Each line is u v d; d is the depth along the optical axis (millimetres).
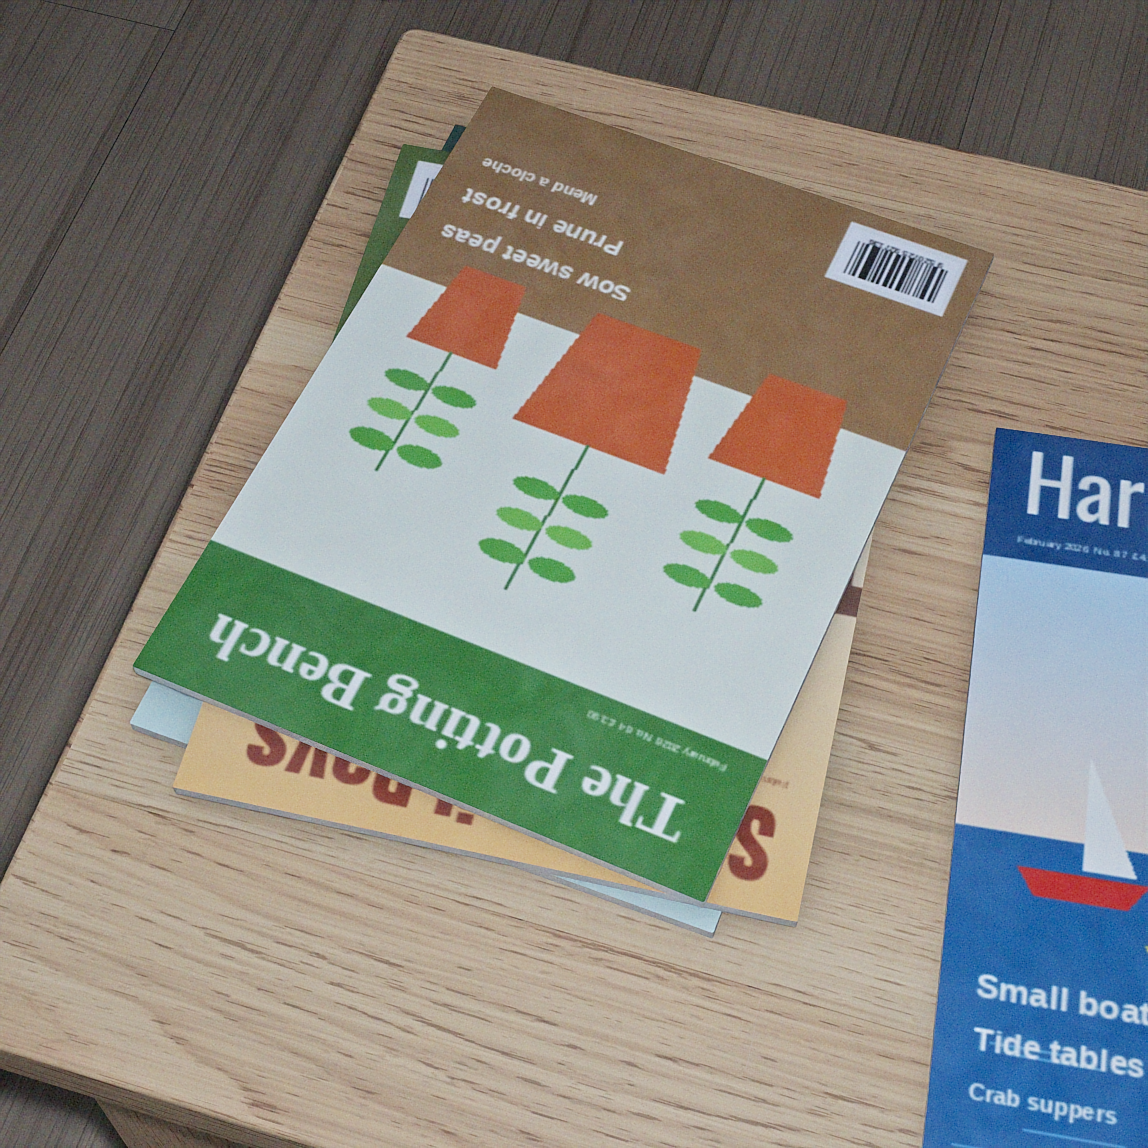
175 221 1437
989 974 697
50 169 1461
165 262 1420
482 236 837
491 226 839
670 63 1501
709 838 711
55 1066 694
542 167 854
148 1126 821
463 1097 684
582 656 745
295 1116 682
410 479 782
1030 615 762
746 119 884
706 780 721
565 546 767
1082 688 748
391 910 716
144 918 716
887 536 785
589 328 815
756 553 765
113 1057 692
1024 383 818
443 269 829
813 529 769
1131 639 757
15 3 1537
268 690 740
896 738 745
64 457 1345
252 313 1399
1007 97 1481
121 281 1413
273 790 727
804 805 722
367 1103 684
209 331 1392
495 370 805
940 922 711
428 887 720
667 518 772
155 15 1529
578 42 1512
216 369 1377
